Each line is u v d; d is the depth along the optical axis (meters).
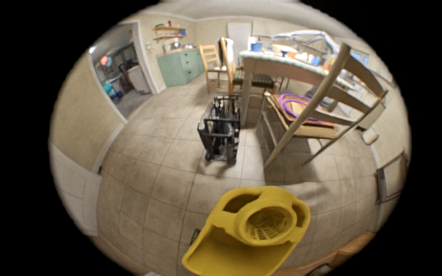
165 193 0.658
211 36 1.869
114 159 0.808
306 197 0.618
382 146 0.538
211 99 1.405
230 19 1.152
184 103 1.372
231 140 0.550
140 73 1.276
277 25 1.035
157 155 0.861
